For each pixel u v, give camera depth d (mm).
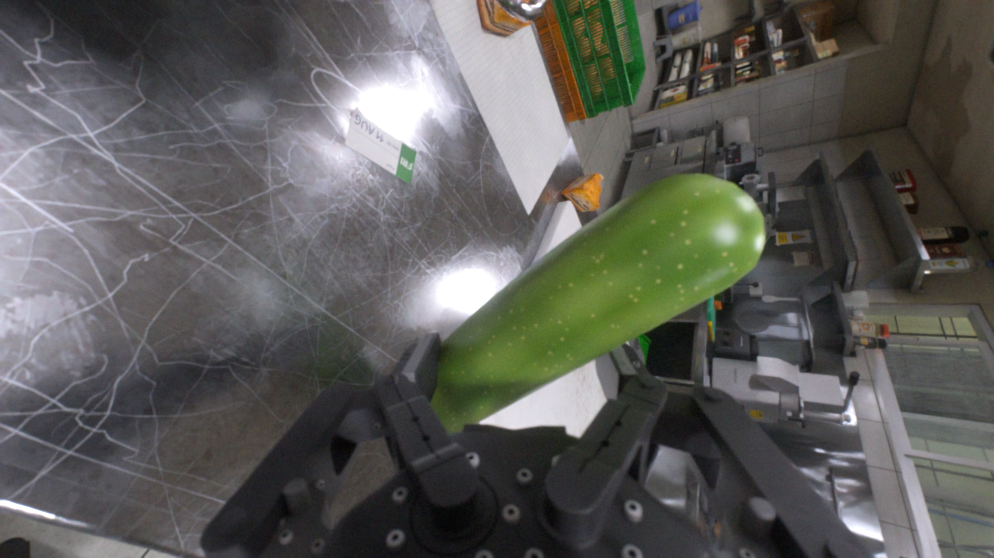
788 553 70
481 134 306
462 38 288
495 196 321
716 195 101
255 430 160
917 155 2866
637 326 118
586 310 118
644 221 107
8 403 107
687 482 1460
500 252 326
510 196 342
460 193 281
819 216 2872
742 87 3451
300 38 182
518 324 133
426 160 252
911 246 2137
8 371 107
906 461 1726
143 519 130
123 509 126
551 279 125
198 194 146
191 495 142
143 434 131
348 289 200
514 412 311
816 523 71
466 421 166
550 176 415
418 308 242
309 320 181
